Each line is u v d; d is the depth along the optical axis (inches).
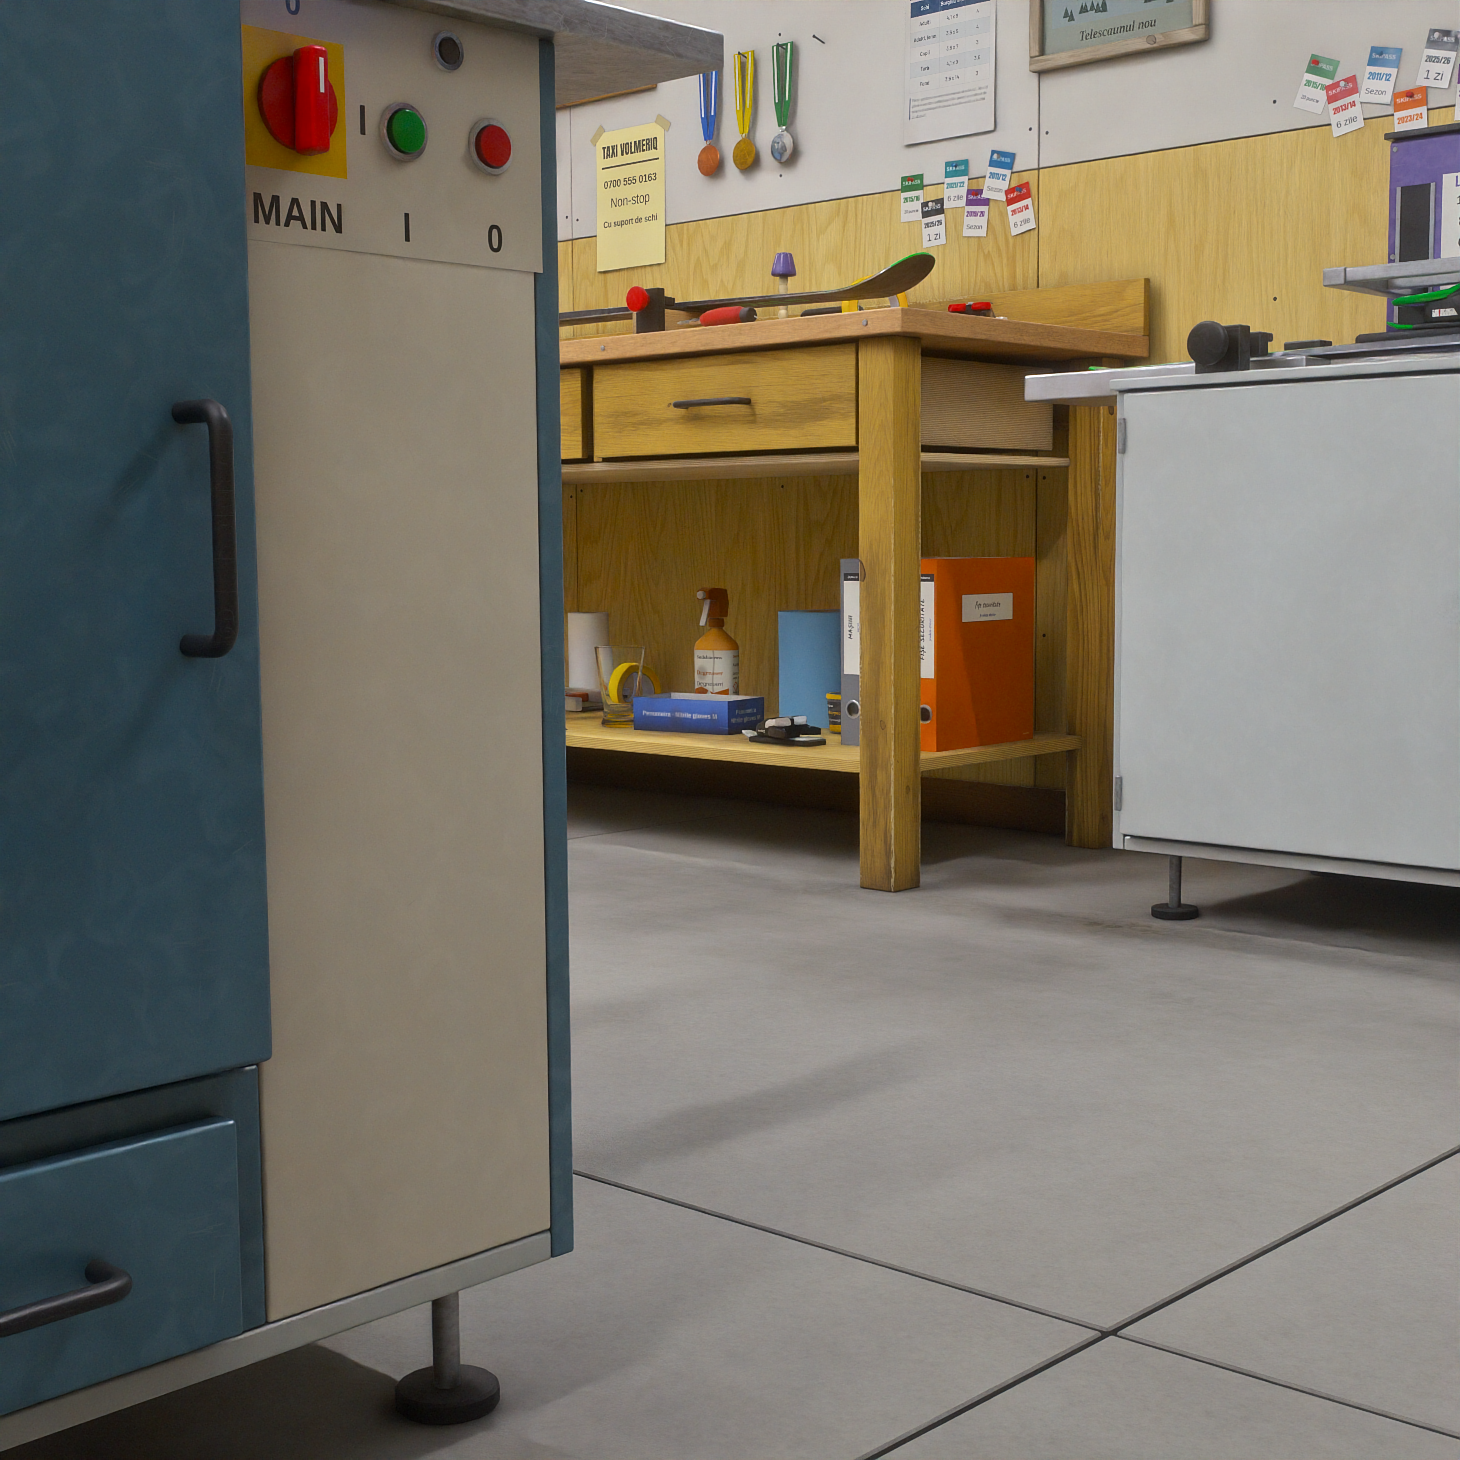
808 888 129.22
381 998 47.45
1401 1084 82.42
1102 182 144.78
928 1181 70.59
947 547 156.42
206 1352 44.56
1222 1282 60.87
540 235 49.53
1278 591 109.48
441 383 47.63
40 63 39.22
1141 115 142.26
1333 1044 88.92
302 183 44.51
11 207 38.97
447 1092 49.07
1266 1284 60.68
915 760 128.16
